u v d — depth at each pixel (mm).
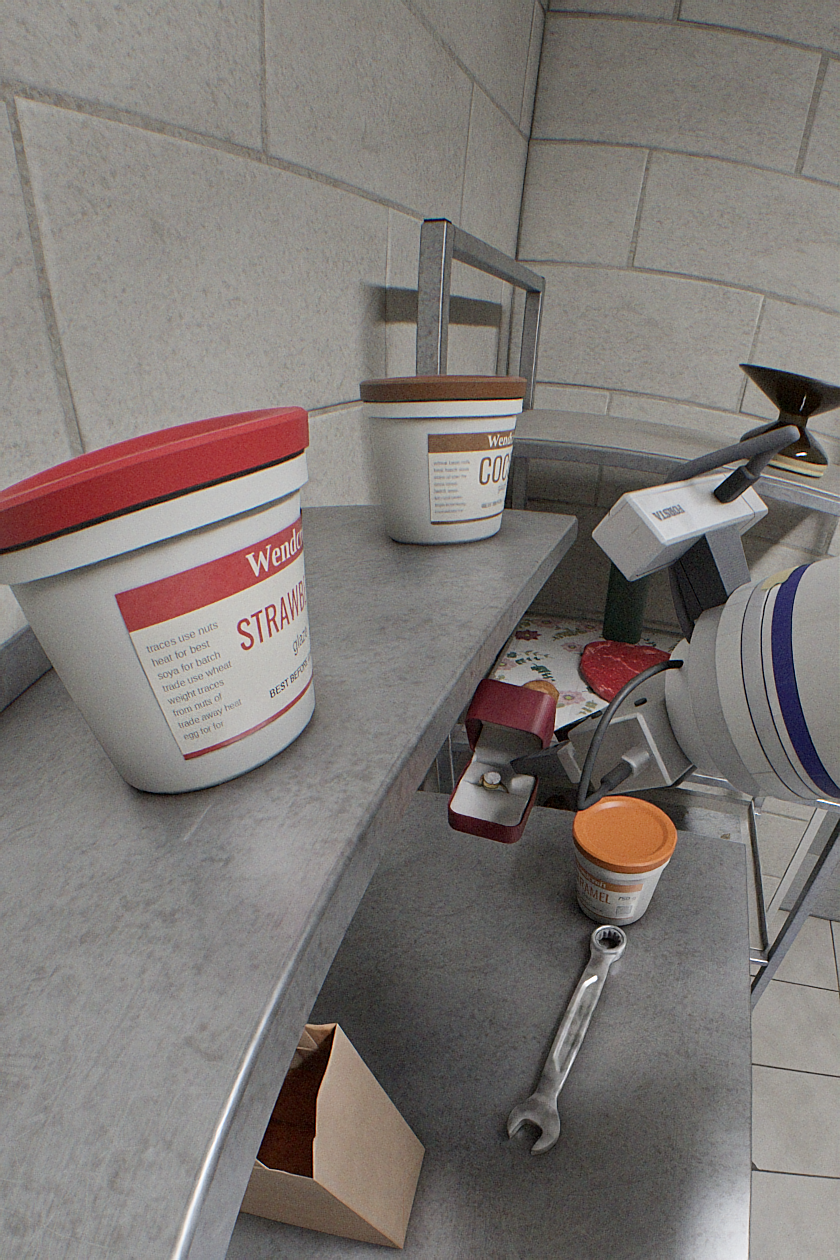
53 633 101
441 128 195
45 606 92
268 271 187
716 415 721
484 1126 512
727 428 739
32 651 188
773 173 345
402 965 585
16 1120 102
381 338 351
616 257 493
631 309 571
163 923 137
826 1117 1537
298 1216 387
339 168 158
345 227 212
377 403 225
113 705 126
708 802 1331
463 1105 519
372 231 239
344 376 336
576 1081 548
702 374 661
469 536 314
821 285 499
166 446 77
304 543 308
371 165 178
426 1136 498
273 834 159
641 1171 512
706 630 208
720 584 202
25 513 67
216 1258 112
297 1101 414
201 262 139
